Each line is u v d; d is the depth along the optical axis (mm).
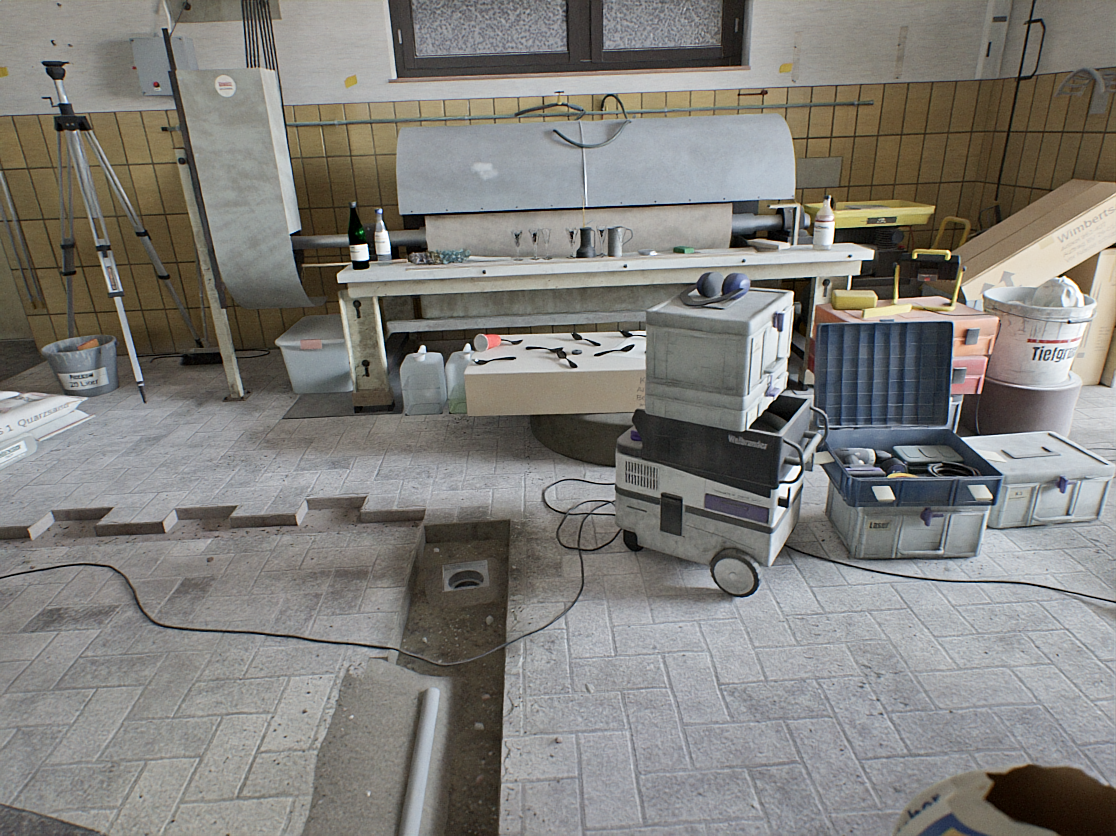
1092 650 1825
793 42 4162
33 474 3028
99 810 1490
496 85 4177
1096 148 3527
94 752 1633
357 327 3426
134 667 1892
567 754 1581
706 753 1570
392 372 4130
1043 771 905
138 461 3114
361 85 4144
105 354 3908
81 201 4303
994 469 2107
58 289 4497
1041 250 3294
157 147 4208
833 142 4372
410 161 3401
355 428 3376
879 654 1839
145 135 4182
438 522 2538
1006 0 4123
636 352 2984
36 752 1639
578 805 1461
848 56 4204
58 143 3762
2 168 4215
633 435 2188
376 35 4049
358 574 2256
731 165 3433
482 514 2580
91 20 3957
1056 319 2739
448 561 2440
